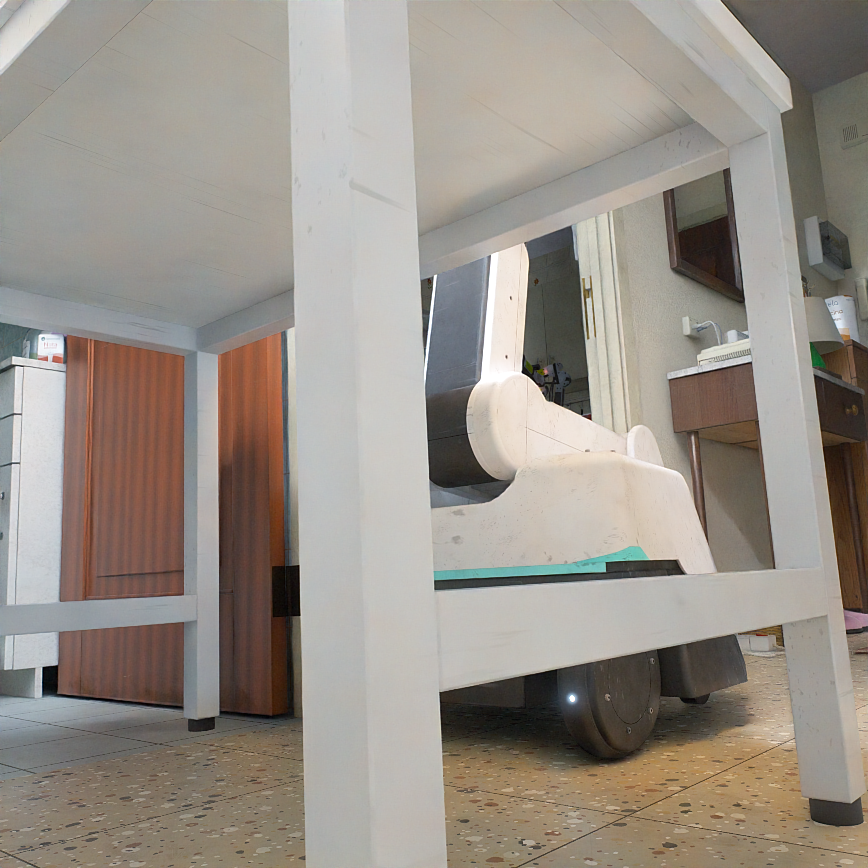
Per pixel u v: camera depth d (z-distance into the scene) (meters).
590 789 0.892
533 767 1.008
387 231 0.383
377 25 0.399
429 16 0.698
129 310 1.382
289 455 1.579
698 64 0.711
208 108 0.815
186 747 1.248
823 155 4.092
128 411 1.889
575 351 5.413
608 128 0.888
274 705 1.469
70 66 0.671
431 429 1.234
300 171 0.396
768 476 0.796
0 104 0.718
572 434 1.316
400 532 0.360
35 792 1.005
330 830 0.341
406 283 0.387
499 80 0.792
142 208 1.019
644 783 0.906
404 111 0.405
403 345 0.379
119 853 0.751
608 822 0.772
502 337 1.270
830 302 3.248
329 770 0.344
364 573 0.342
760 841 0.698
